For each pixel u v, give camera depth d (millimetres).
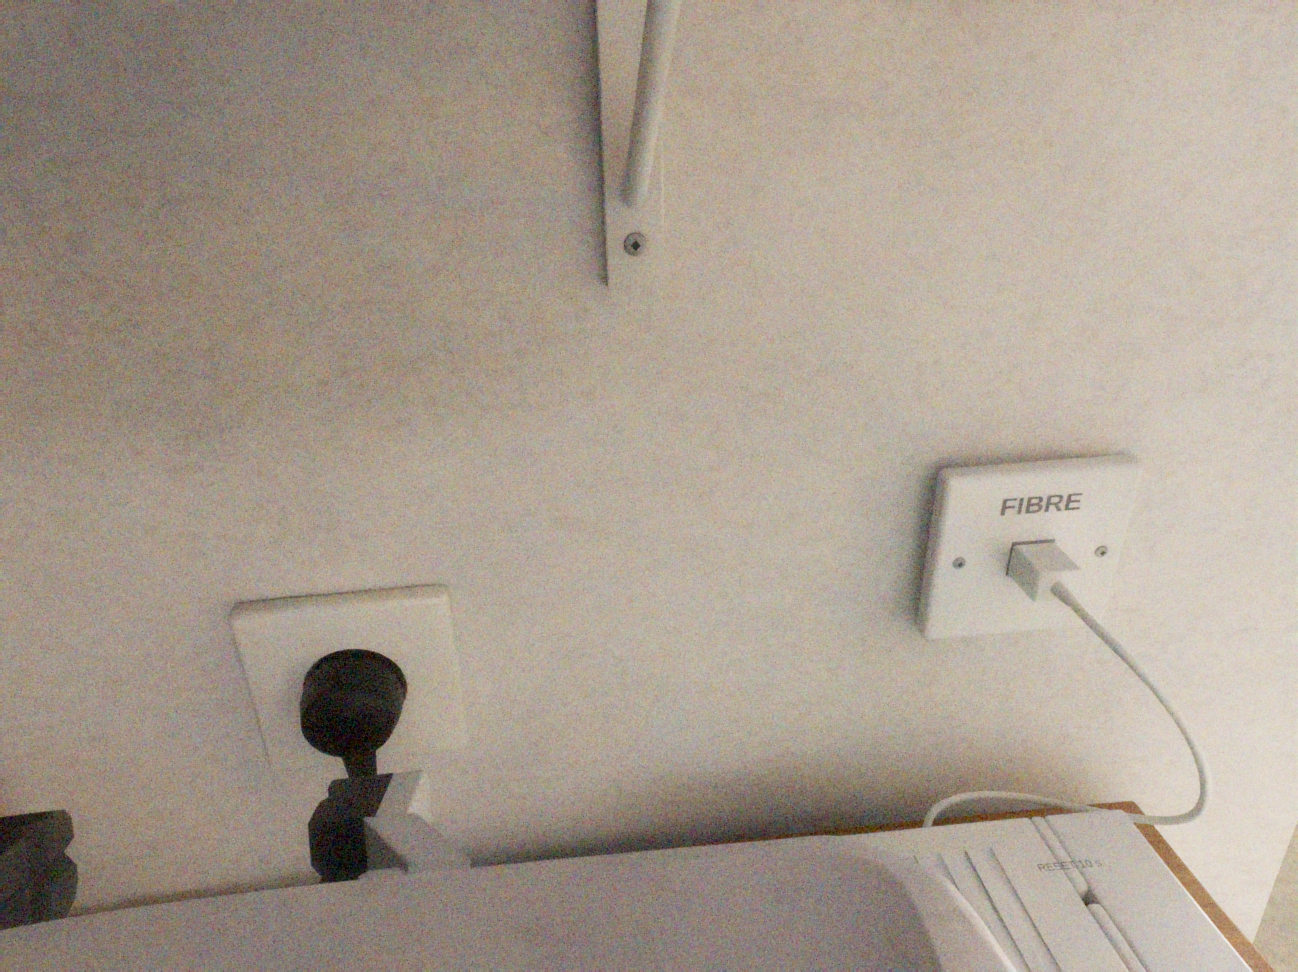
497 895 101
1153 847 449
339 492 357
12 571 356
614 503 374
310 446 347
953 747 463
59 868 153
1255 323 373
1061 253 349
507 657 403
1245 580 435
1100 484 379
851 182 326
